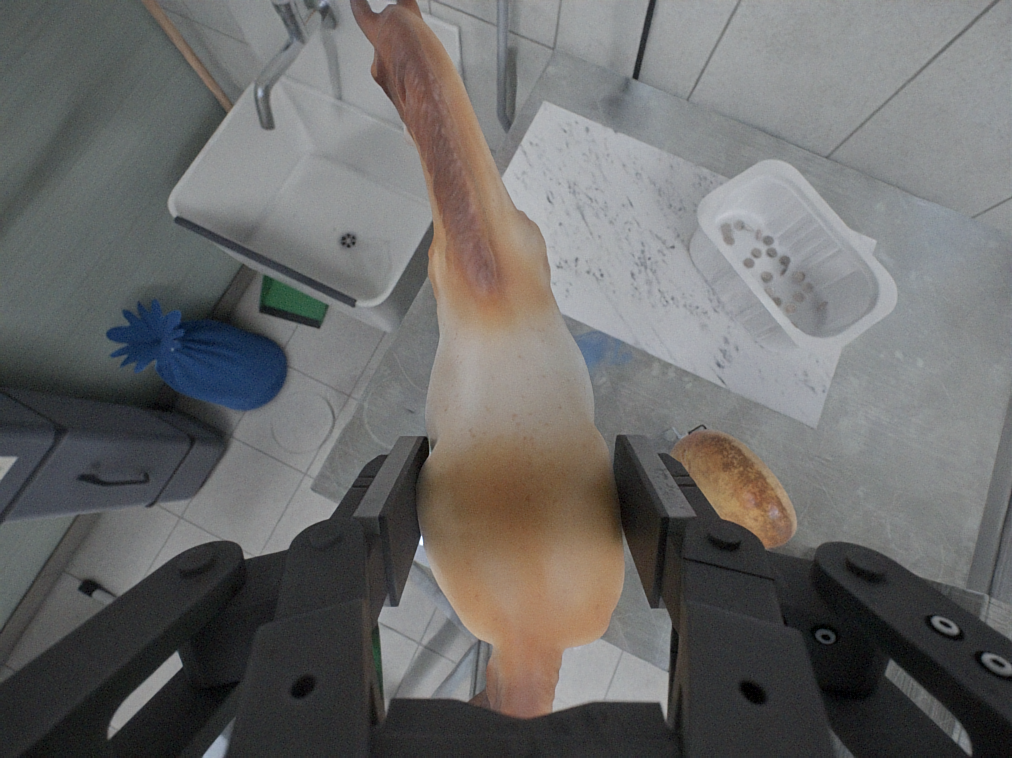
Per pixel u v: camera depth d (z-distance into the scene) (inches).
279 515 55.45
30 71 31.59
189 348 45.40
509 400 3.96
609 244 18.40
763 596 2.31
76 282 40.70
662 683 52.43
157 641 2.16
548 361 4.26
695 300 17.97
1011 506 17.19
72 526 51.84
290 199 42.38
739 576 2.44
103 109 36.72
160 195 44.46
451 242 4.35
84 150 36.74
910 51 16.74
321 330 60.58
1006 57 15.69
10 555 46.52
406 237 41.80
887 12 16.02
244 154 37.19
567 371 4.32
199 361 46.25
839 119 20.12
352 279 40.81
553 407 3.96
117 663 2.02
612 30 21.04
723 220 18.72
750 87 20.59
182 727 2.45
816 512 16.37
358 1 4.58
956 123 18.22
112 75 36.26
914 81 17.55
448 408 4.20
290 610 2.29
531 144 19.32
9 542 45.78
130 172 40.86
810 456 16.79
